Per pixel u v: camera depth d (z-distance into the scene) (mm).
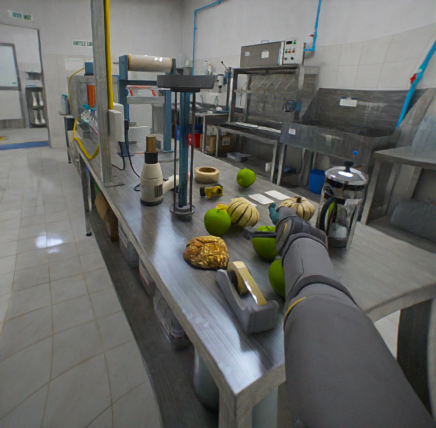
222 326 478
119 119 997
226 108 4163
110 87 1046
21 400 1111
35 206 2663
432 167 1603
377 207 2353
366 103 2480
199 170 1191
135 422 1019
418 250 729
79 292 1590
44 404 1087
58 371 1166
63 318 1404
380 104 2377
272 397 619
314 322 196
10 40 6442
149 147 907
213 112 4046
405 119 2061
